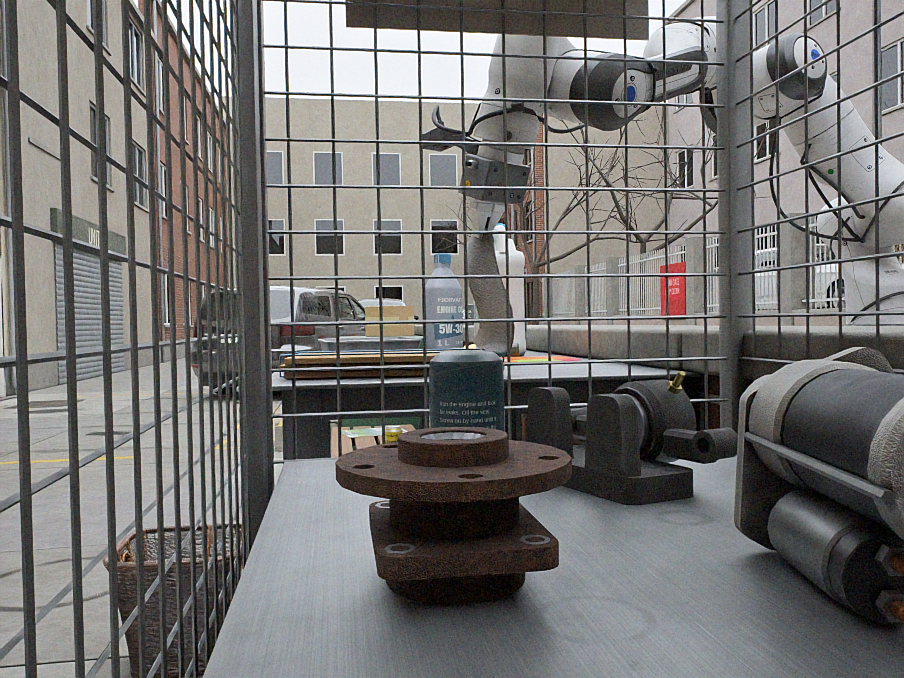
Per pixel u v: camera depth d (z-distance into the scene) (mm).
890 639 340
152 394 10253
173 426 411
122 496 4067
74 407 253
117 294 15589
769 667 315
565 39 1023
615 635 349
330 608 389
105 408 292
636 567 444
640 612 376
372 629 361
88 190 14039
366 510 592
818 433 369
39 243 11607
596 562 455
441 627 362
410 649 338
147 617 1922
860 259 672
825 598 390
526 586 416
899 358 635
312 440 961
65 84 250
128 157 329
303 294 9215
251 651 339
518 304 1566
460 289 1709
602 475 617
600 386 1026
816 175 1293
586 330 1432
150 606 1918
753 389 466
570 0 861
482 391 698
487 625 363
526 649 336
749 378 871
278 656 334
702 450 610
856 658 321
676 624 361
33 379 11244
